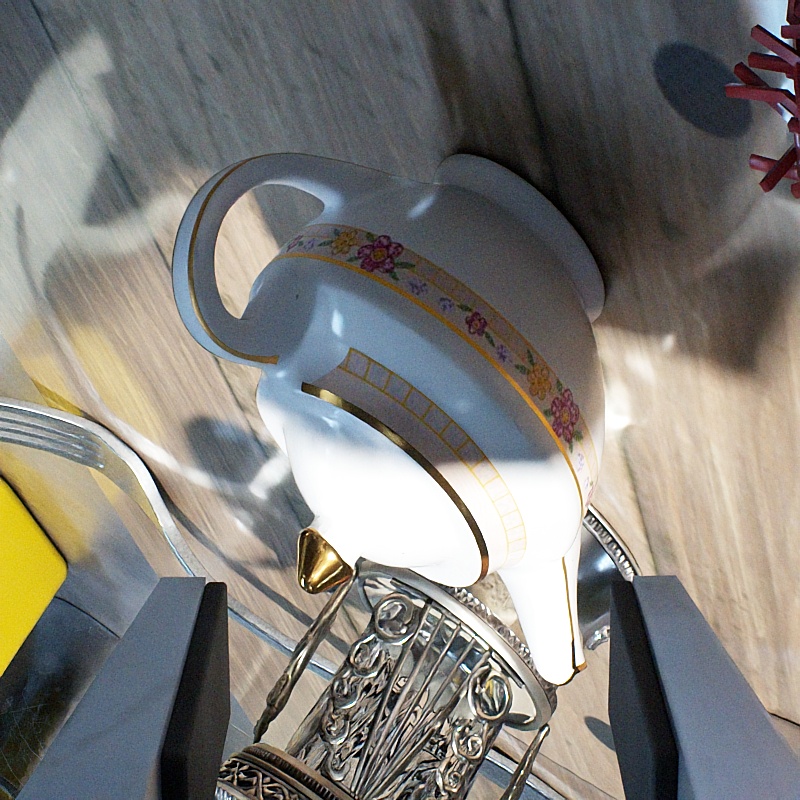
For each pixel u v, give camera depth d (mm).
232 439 401
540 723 317
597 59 214
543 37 218
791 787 134
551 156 236
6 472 568
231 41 267
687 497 282
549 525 235
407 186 240
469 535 232
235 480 421
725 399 253
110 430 456
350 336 226
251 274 326
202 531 470
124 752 140
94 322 402
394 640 303
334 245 230
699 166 217
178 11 271
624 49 209
